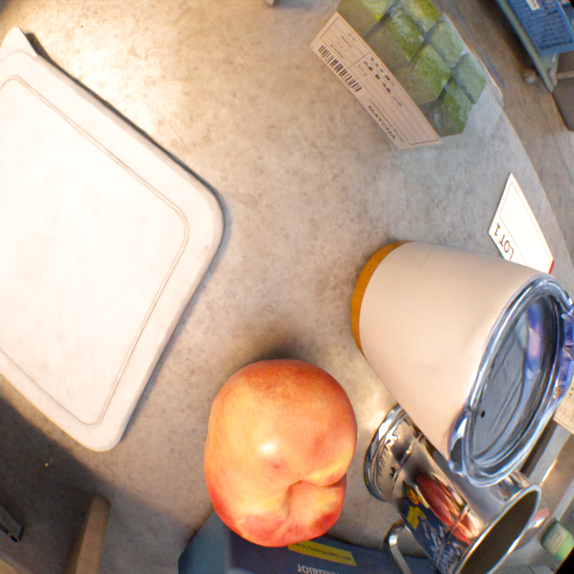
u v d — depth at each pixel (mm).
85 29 150
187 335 197
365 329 183
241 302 200
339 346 219
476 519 139
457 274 127
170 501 215
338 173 199
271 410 143
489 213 229
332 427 148
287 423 140
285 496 147
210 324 199
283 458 136
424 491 181
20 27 136
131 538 216
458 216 222
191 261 177
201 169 183
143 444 203
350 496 247
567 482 439
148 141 163
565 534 389
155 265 173
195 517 222
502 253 237
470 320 107
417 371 128
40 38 143
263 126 185
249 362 208
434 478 180
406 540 281
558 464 483
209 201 174
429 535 164
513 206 232
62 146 150
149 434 203
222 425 151
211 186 185
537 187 239
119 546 215
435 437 119
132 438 201
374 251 212
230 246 193
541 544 440
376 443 236
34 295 160
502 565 398
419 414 129
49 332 165
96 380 176
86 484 200
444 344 115
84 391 175
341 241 206
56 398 172
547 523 430
